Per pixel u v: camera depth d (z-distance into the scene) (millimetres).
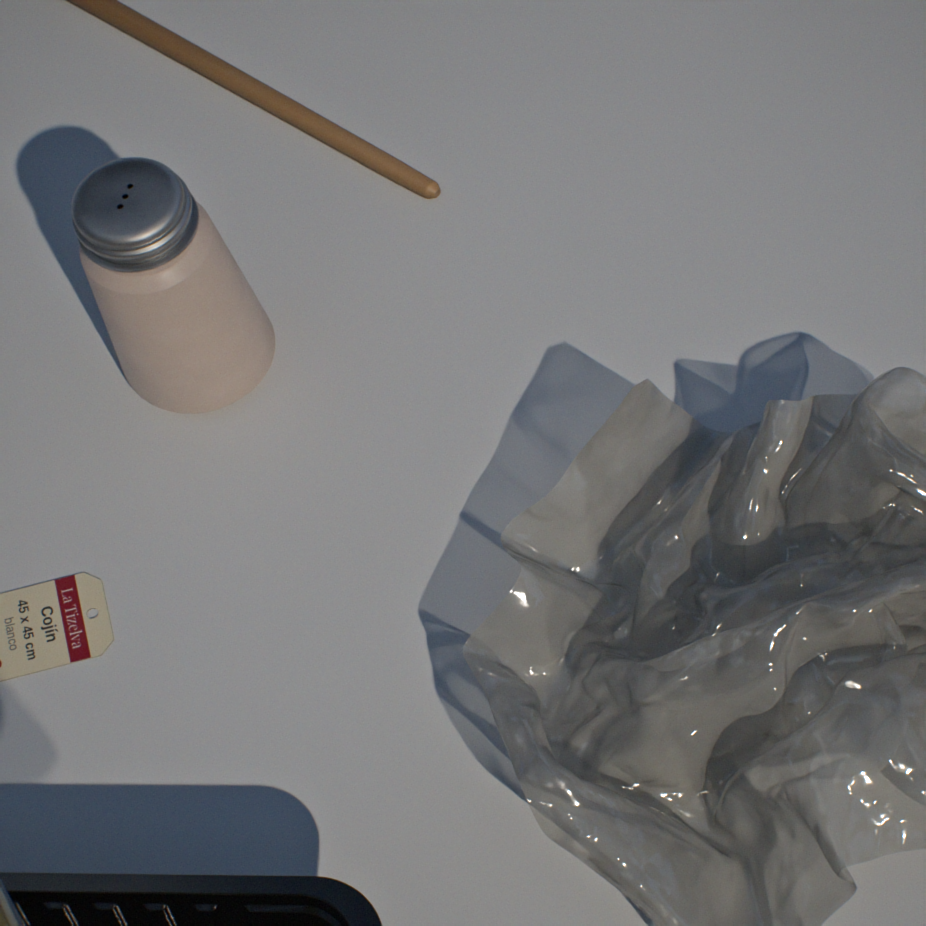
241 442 715
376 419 714
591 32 780
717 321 718
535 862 638
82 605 692
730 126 755
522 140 761
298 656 677
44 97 792
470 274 737
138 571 697
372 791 654
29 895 599
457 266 739
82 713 675
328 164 765
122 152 776
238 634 683
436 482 701
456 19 790
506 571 683
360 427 713
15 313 748
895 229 728
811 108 755
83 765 667
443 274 738
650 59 772
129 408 726
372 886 640
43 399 731
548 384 714
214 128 777
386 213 752
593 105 765
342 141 758
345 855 645
